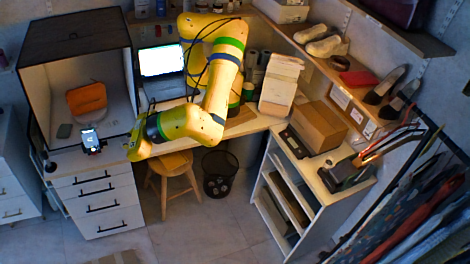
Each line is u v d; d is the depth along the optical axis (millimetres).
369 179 1441
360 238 1086
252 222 2061
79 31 1212
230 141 2316
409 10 875
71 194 1400
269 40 2132
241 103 1686
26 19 1297
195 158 2430
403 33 905
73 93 1374
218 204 2140
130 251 1775
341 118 1647
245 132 1599
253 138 2186
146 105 1653
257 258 1862
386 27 919
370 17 973
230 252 1875
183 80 1840
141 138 970
